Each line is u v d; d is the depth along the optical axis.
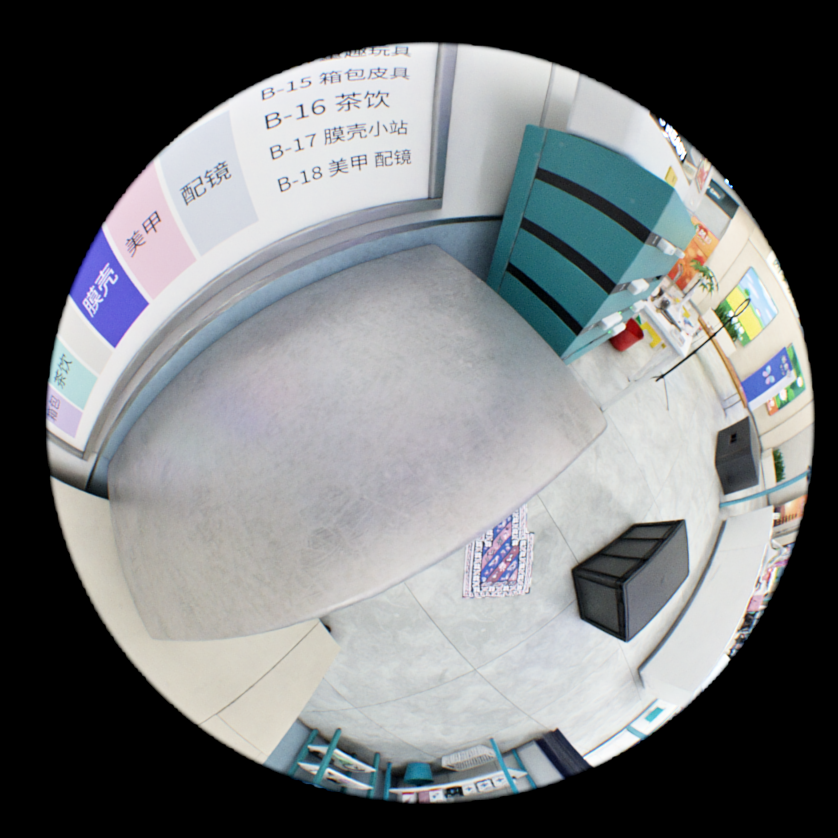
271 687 0.240
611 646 0.720
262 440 0.197
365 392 0.219
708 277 1.072
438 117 0.104
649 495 1.109
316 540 0.170
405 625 0.854
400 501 0.186
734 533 0.665
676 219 0.084
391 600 0.902
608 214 0.134
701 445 1.271
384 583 0.161
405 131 0.123
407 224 0.280
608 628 0.605
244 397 0.212
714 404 1.499
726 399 1.526
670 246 0.123
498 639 0.826
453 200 0.265
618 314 0.304
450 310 0.263
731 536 0.689
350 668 0.718
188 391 0.212
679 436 1.285
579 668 0.683
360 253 0.290
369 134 0.113
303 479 0.187
